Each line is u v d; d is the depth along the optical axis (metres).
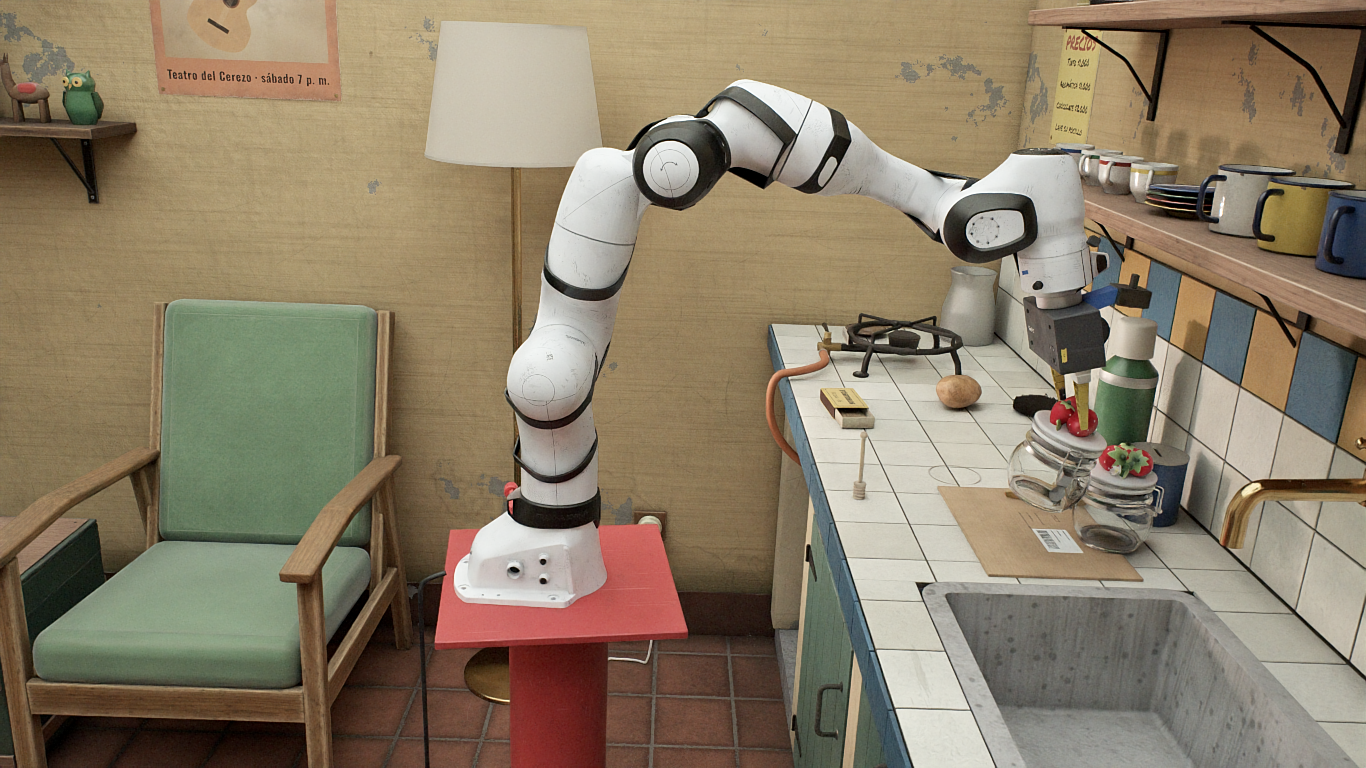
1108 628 1.394
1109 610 1.388
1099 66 2.081
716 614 2.950
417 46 2.494
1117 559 1.483
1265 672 1.226
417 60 2.504
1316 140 1.367
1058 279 1.331
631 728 2.556
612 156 1.361
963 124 2.550
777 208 2.611
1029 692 1.417
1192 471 1.641
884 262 2.653
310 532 2.119
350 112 2.540
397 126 2.551
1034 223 1.311
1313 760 1.094
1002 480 1.752
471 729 2.529
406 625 2.797
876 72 2.513
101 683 2.111
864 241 2.637
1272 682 1.206
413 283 2.668
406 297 2.679
